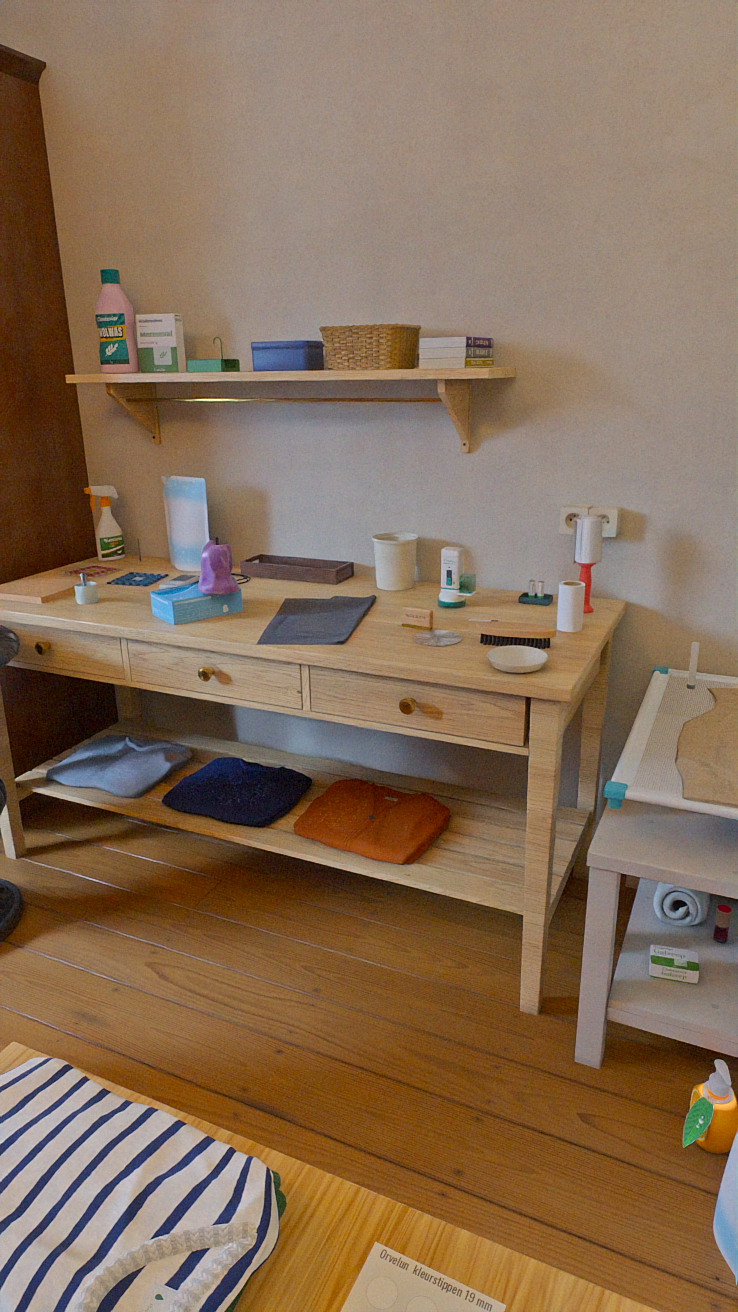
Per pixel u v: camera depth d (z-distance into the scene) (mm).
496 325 1975
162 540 2587
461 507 2148
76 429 2566
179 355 2240
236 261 2203
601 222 1818
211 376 2088
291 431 2287
